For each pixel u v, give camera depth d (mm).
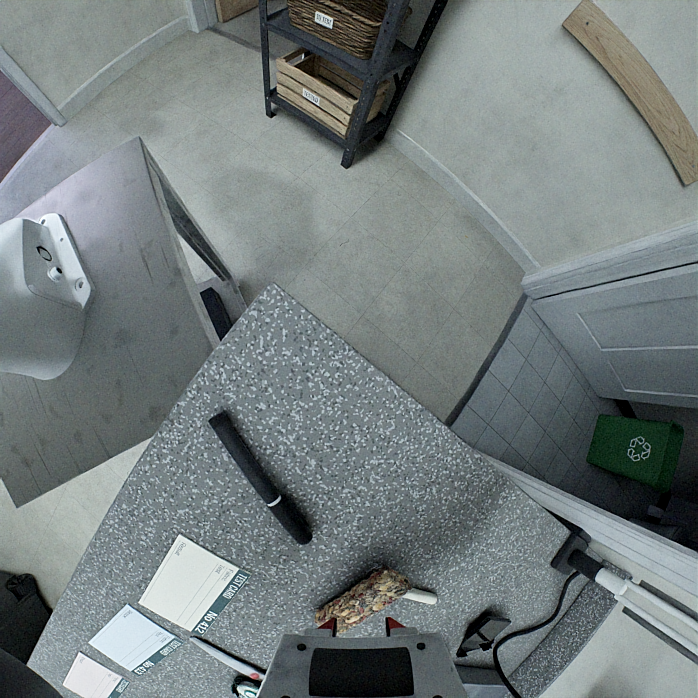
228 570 209
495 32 485
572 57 417
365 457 237
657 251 588
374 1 538
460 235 1221
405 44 676
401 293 1157
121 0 587
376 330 1134
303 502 226
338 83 948
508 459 1248
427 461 247
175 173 990
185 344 279
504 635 270
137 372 267
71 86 743
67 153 870
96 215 256
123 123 930
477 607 259
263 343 224
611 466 1178
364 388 238
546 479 1303
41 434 236
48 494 835
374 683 92
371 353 1128
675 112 327
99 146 908
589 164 641
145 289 270
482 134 842
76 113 867
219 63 1019
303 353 230
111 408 259
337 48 619
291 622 219
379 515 238
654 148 441
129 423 263
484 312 1231
